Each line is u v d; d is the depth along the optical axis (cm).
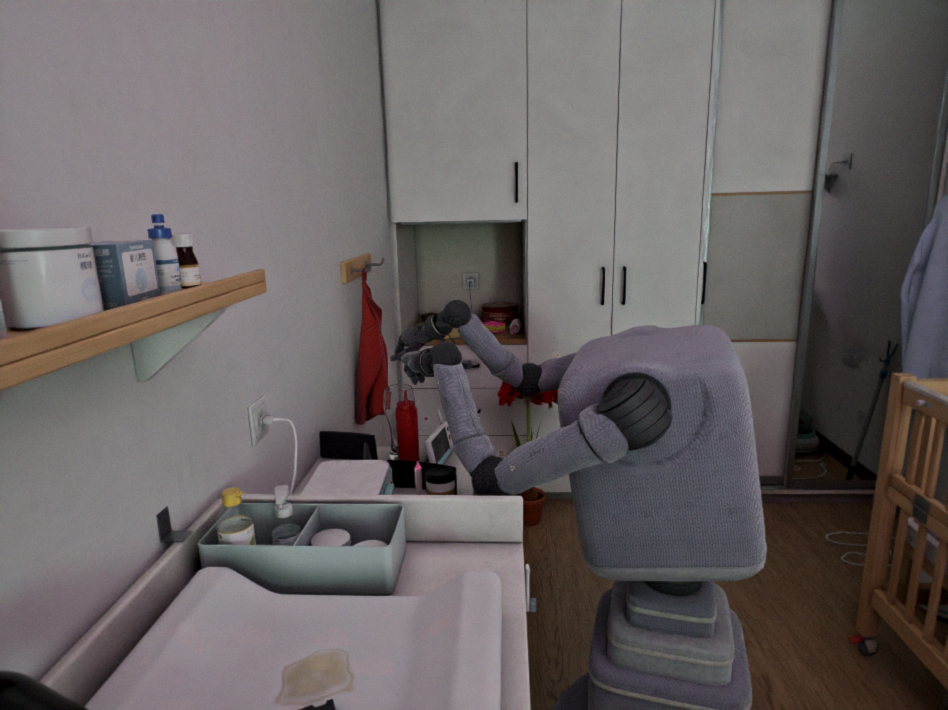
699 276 273.2
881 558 188.8
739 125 262.4
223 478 115.7
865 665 195.1
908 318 223.6
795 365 284.8
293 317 154.3
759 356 285.6
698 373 109.7
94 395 80.0
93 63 80.5
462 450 123.6
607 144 262.7
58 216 73.9
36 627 69.9
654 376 111.6
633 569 120.5
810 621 215.8
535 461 113.6
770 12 251.4
